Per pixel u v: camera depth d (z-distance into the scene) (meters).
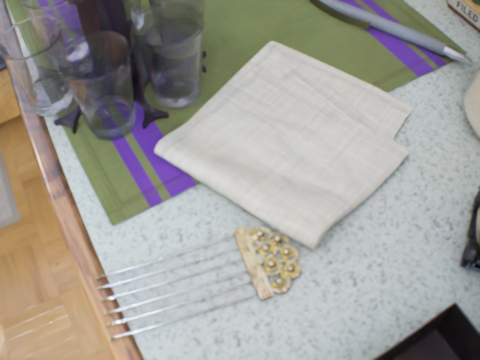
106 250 0.323
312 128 0.364
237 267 0.314
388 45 0.418
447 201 0.334
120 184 0.349
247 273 0.312
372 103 0.379
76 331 1.084
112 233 0.330
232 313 0.298
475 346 0.254
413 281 0.304
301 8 0.447
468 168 0.348
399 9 0.445
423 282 0.303
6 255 1.191
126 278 0.312
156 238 0.327
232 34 0.429
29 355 1.051
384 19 0.420
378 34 0.426
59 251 1.195
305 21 0.436
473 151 0.356
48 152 0.369
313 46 0.418
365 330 0.288
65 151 0.369
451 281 0.302
